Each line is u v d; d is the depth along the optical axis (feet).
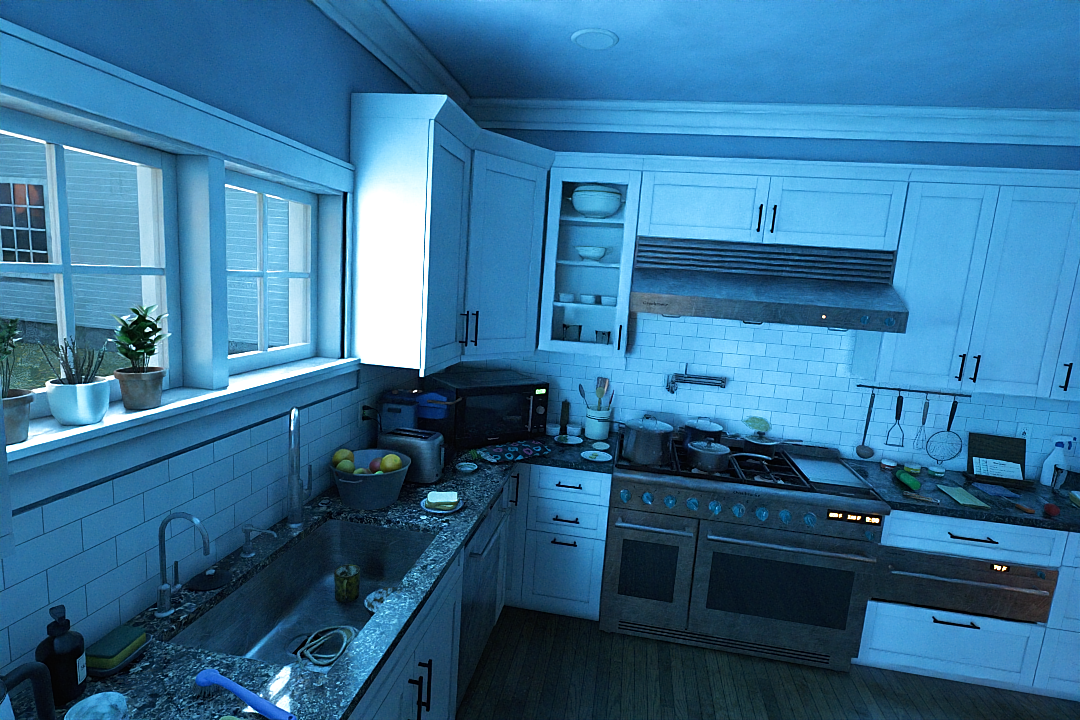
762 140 9.708
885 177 8.525
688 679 8.483
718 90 8.864
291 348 6.644
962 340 8.654
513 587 9.554
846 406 10.081
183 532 4.820
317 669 5.041
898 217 8.556
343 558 6.583
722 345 10.292
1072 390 8.499
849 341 9.913
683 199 9.068
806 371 10.109
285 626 5.653
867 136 9.390
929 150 9.303
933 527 8.279
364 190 6.978
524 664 8.551
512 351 9.393
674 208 9.111
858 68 7.634
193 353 5.026
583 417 10.935
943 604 8.390
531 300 9.519
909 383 8.873
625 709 7.795
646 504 8.731
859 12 6.147
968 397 9.719
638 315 10.470
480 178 8.336
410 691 5.197
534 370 10.964
